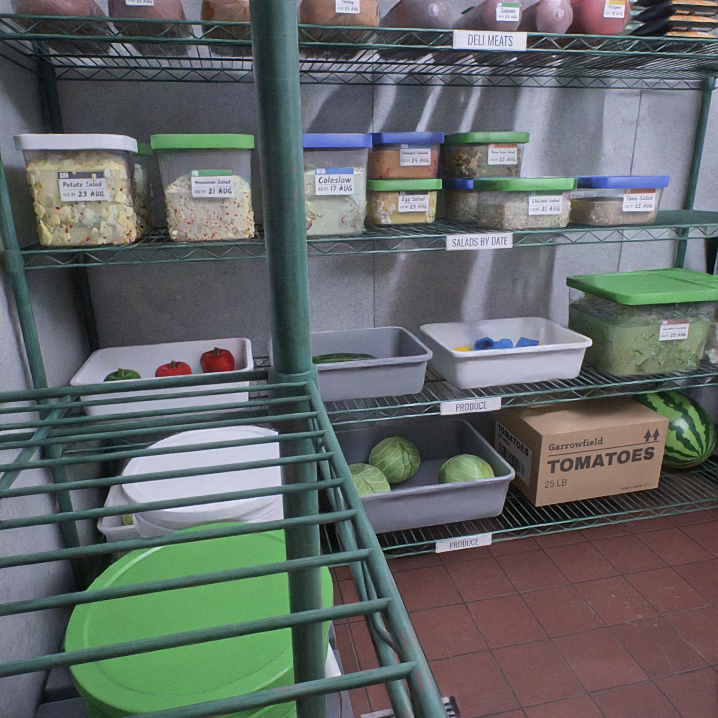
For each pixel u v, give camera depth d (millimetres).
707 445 1626
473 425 1878
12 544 984
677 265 1819
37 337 1070
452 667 1241
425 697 136
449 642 1307
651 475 1601
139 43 1078
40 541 1110
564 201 1236
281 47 297
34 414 1133
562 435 1486
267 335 1635
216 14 1055
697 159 1713
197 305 1566
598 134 1661
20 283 1026
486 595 1451
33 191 1016
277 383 355
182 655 599
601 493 1578
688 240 1836
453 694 1177
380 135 1314
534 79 1553
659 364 1420
